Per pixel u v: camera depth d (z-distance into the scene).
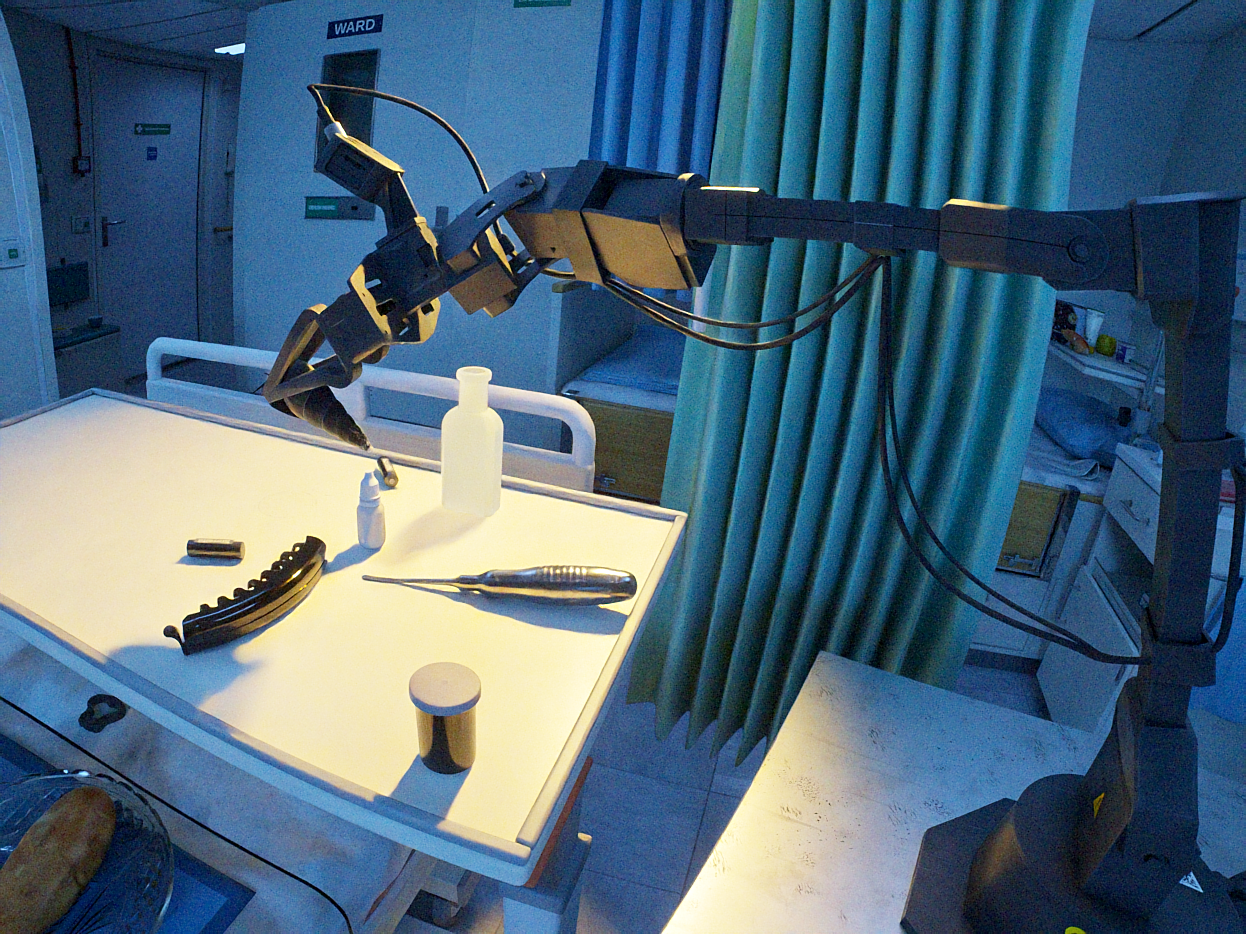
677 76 1.643
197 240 4.171
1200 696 1.167
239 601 0.418
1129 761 0.285
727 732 1.100
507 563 0.549
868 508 0.857
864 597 0.983
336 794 0.311
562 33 1.989
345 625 0.450
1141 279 0.222
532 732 0.378
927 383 0.819
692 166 1.726
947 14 0.624
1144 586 1.526
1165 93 1.913
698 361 0.976
